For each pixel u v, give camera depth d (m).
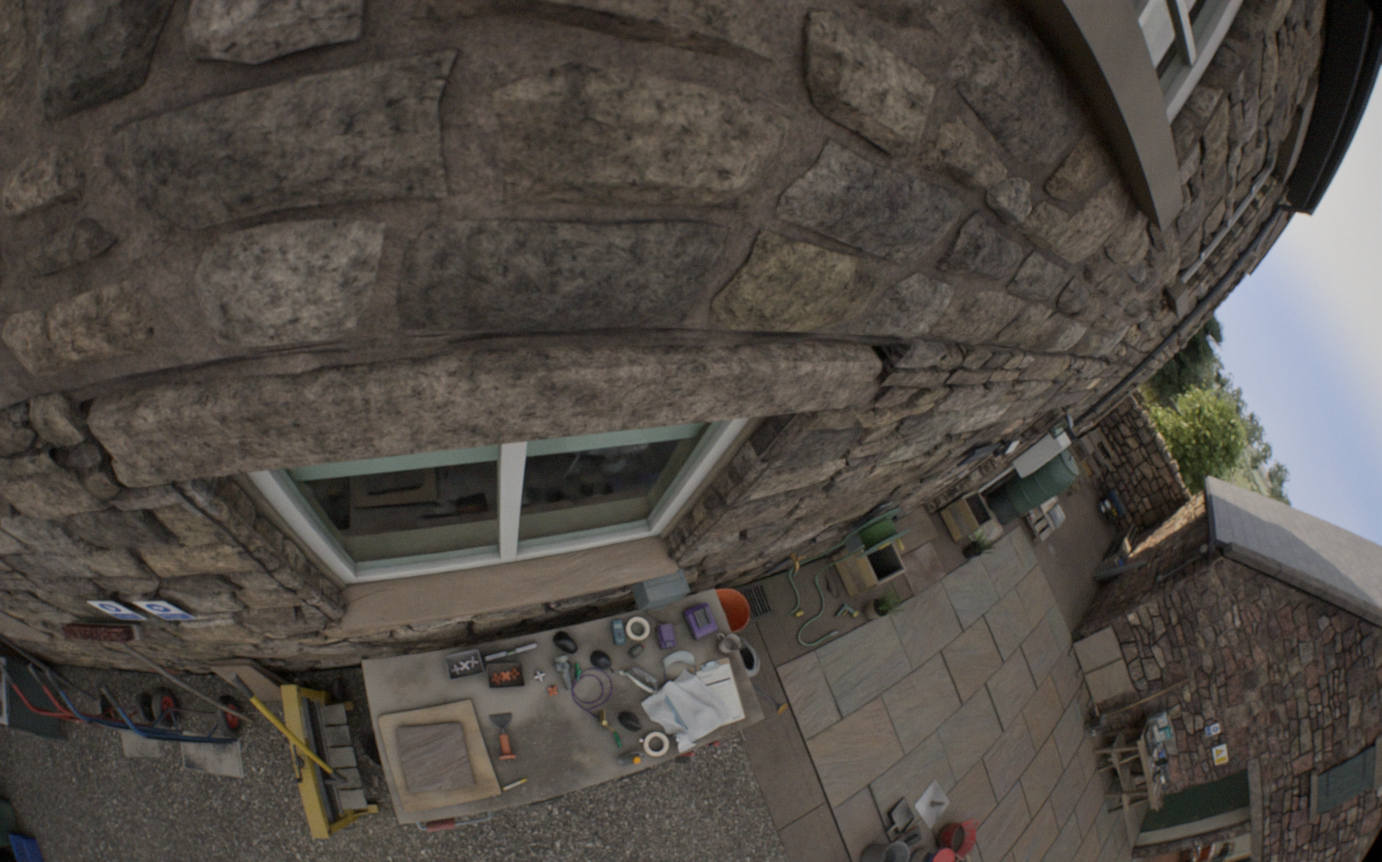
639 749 1.741
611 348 0.723
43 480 0.275
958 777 2.723
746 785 2.394
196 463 0.468
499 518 1.328
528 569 1.650
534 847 1.812
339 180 0.302
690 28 0.306
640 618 2.100
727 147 0.422
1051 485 4.119
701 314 0.690
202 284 0.307
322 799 1.315
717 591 2.923
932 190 0.581
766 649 3.047
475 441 0.715
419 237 0.416
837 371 0.939
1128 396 5.980
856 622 3.391
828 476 1.584
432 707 1.541
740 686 2.063
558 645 1.897
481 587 1.544
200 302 0.327
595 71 0.335
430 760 1.388
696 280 0.607
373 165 0.308
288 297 0.369
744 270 0.627
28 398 0.193
